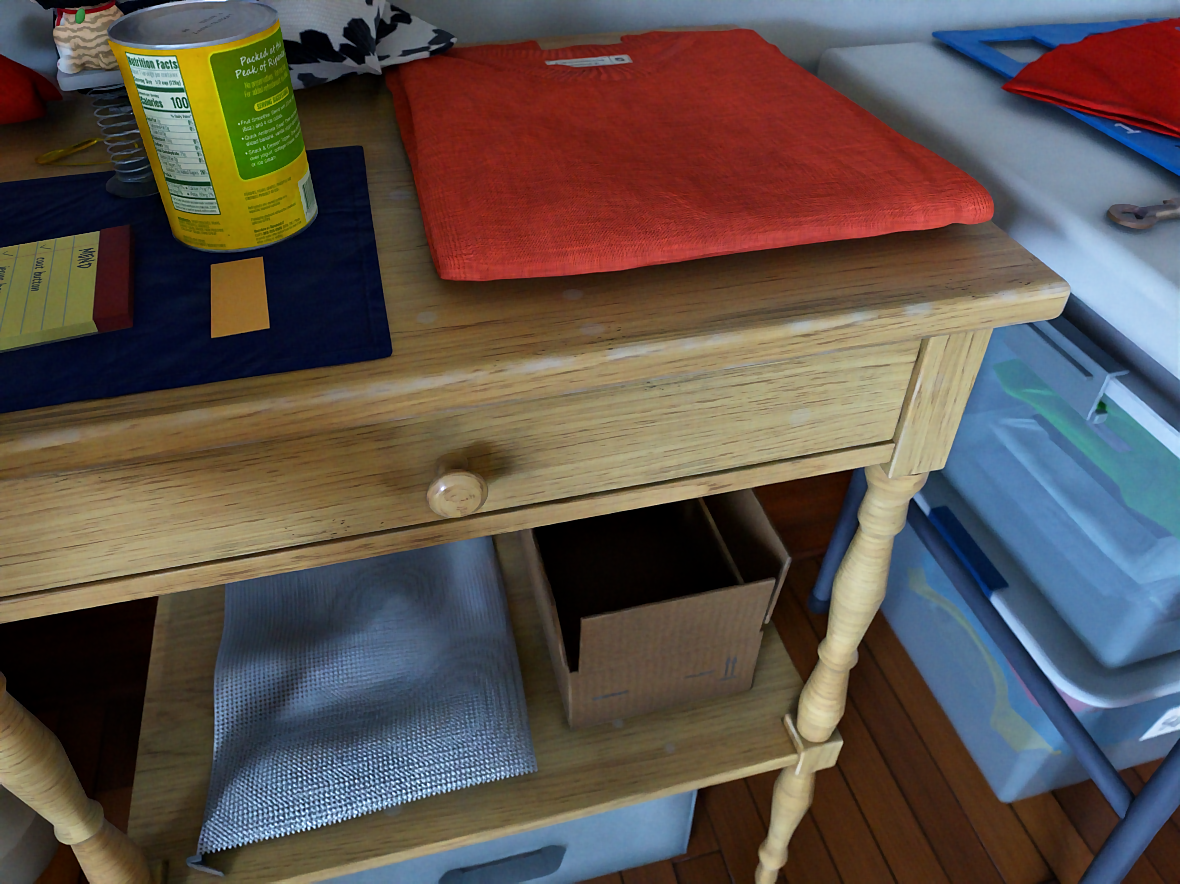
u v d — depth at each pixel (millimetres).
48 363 370
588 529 917
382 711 747
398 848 671
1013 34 769
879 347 455
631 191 440
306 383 362
